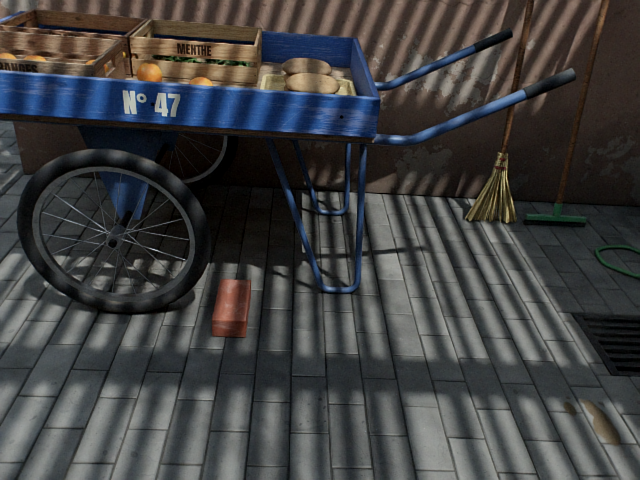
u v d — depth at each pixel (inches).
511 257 89.50
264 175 103.28
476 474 54.85
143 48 72.92
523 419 61.23
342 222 95.69
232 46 73.17
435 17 90.50
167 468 52.91
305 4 88.96
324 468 54.11
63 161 60.50
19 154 108.50
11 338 66.24
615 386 66.59
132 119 61.01
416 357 68.19
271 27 90.52
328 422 59.14
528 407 62.76
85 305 72.03
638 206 111.28
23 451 53.50
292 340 69.52
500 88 96.54
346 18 90.17
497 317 76.04
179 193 62.55
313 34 91.23
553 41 92.95
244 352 66.78
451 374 66.16
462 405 62.19
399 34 91.62
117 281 76.76
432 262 86.57
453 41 92.43
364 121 61.85
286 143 100.32
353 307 76.01
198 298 74.88
